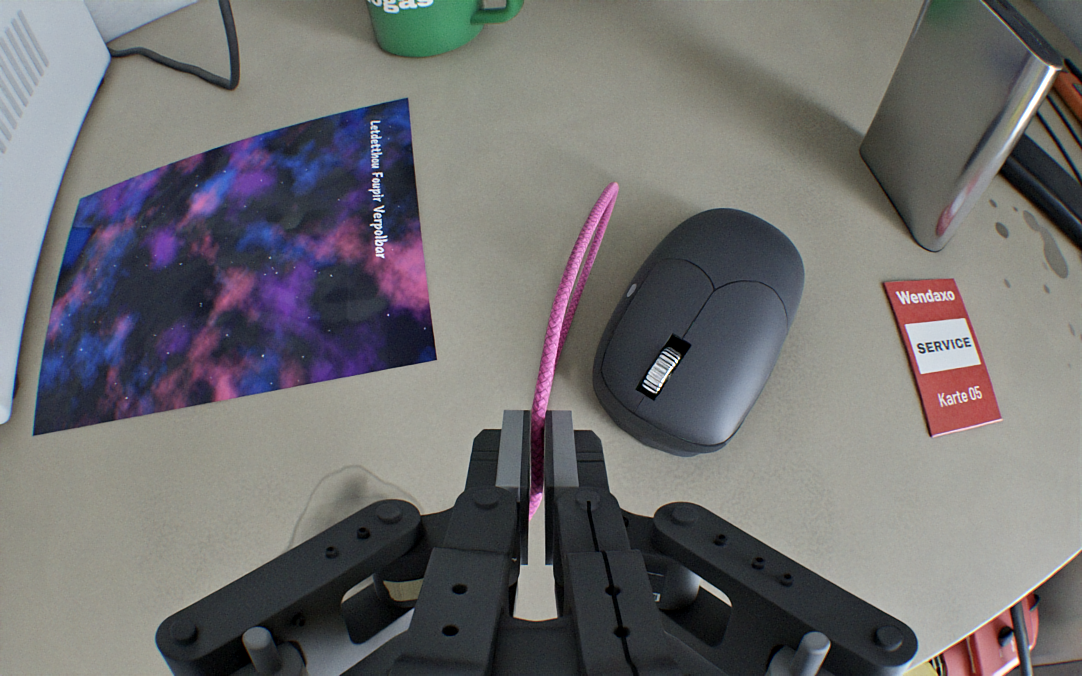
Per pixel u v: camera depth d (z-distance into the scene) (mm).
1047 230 312
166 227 315
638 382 237
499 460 136
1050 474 238
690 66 366
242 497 245
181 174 334
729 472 250
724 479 248
